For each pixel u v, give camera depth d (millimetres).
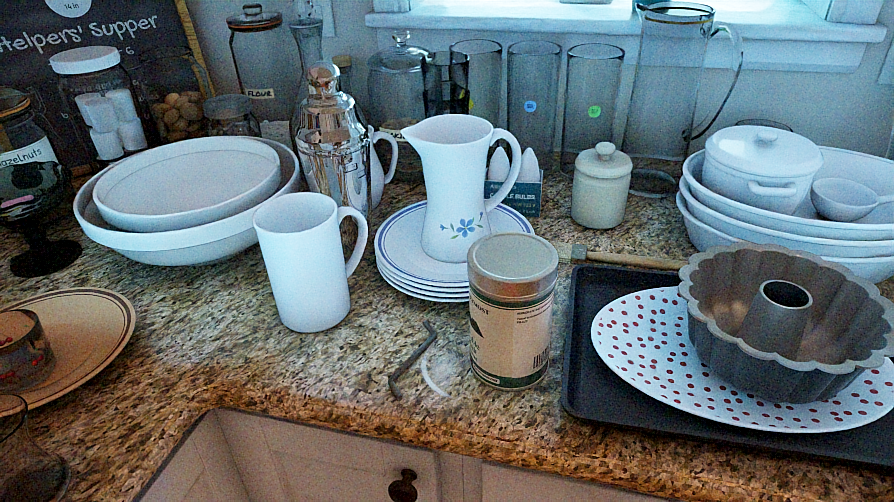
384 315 676
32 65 940
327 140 678
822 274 580
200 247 681
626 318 631
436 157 634
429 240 708
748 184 670
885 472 486
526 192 828
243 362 619
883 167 743
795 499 472
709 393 548
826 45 829
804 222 631
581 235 804
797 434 518
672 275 682
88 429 551
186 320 680
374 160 847
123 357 631
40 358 587
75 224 875
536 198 830
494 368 561
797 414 519
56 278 760
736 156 674
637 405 551
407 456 597
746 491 480
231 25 929
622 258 741
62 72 832
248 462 689
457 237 690
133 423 555
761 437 517
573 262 746
